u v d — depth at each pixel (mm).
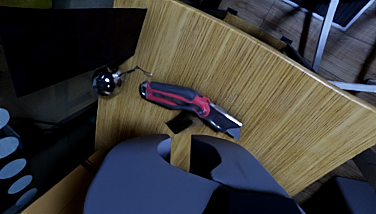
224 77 233
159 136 123
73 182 342
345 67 811
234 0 900
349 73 814
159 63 264
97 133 416
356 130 190
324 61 840
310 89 194
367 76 790
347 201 901
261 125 240
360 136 190
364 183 980
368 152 348
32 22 117
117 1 247
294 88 202
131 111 332
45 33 130
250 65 213
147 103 307
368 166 319
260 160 263
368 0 687
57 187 322
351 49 773
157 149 87
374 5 689
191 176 63
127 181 58
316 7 760
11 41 112
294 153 235
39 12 117
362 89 715
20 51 120
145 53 267
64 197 315
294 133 224
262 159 261
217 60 228
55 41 142
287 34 864
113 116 362
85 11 152
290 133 226
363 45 750
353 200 898
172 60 254
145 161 73
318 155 221
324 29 686
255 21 904
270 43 744
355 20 727
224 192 52
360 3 698
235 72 225
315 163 228
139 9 220
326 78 868
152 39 252
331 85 187
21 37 116
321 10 757
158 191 54
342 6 722
